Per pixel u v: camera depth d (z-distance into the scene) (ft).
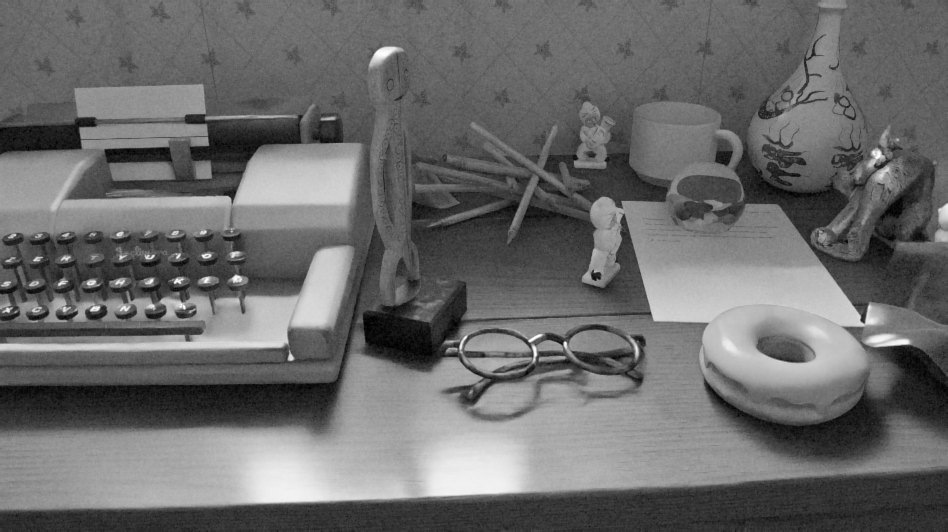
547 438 1.306
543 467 1.242
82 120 1.855
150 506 1.166
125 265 1.523
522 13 2.456
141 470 1.238
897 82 2.638
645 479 1.213
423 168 2.139
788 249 1.948
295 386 1.445
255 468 1.243
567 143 2.688
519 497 1.188
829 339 1.386
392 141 1.409
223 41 2.444
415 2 2.420
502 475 1.226
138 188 1.946
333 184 1.694
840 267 1.861
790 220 2.117
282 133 1.893
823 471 1.221
